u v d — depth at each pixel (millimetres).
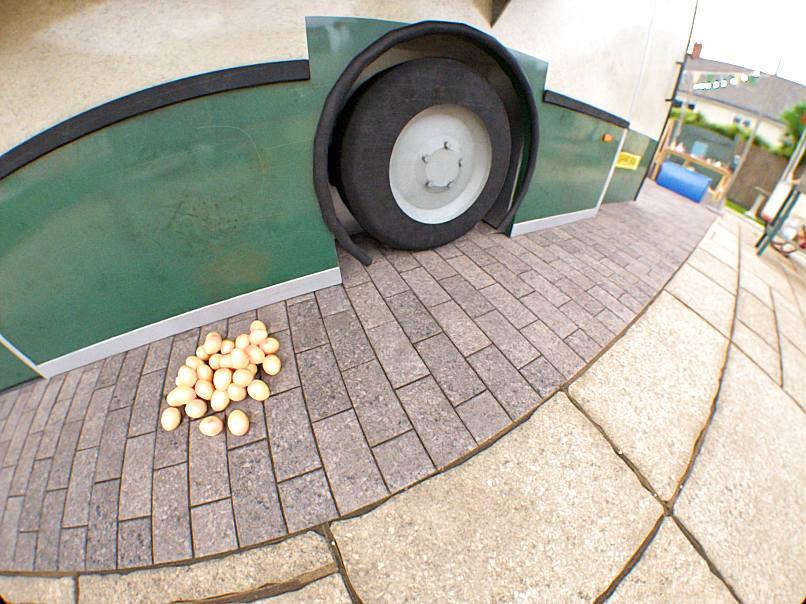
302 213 616
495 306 746
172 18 224
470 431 463
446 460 417
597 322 685
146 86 275
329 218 637
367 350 619
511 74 604
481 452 427
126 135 304
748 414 361
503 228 993
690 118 6504
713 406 414
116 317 487
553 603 208
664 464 344
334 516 336
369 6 361
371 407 503
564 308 736
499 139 755
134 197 379
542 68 608
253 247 604
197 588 200
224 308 659
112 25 170
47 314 352
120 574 166
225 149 433
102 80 218
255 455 403
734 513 208
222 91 354
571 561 254
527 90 626
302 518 327
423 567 276
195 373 471
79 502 225
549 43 552
